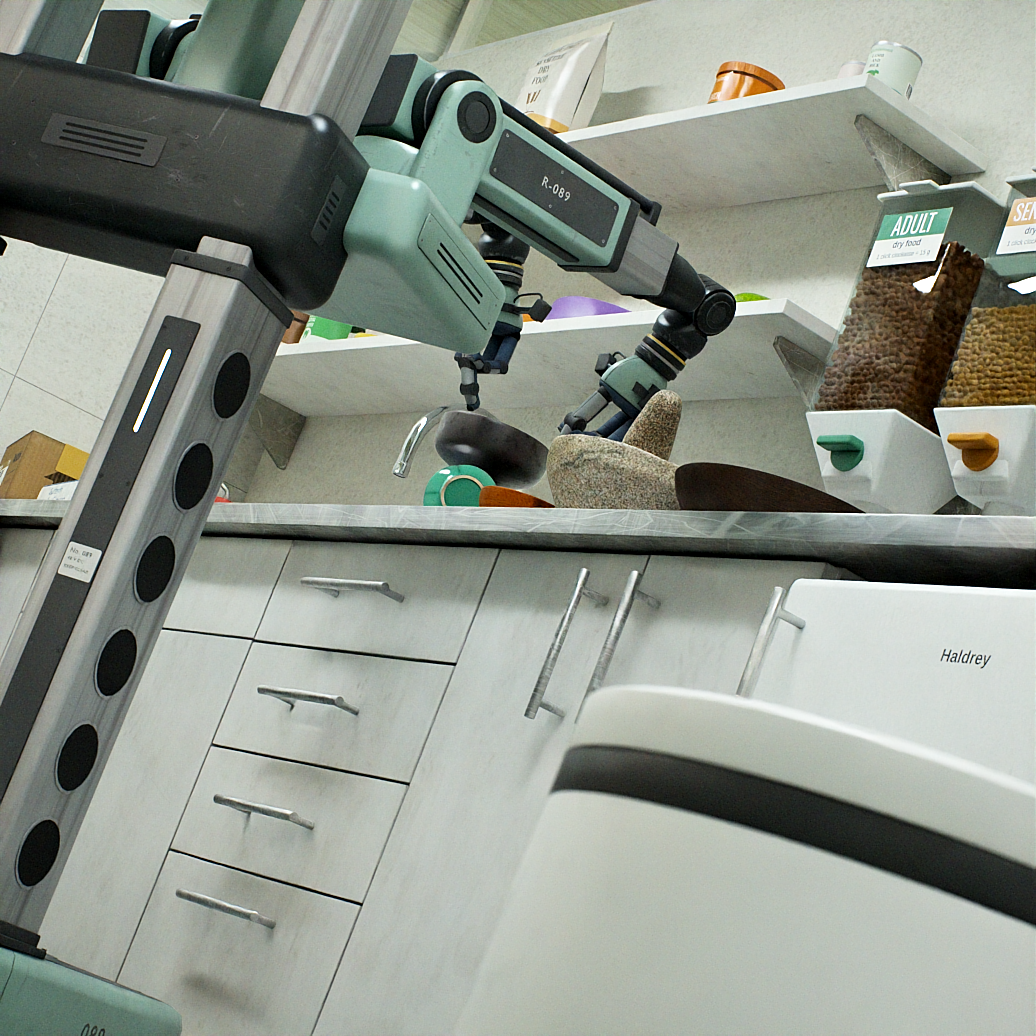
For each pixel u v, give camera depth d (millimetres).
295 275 2483
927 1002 734
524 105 4341
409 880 2801
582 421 3056
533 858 840
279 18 2697
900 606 2283
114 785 3483
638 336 3654
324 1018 2817
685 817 779
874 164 3643
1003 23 3640
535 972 798
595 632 2723
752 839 763
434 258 2578
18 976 2327
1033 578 2266
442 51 5171
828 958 742
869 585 2333
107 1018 2494
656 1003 757
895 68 3536
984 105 3593
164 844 3293
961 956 738
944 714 2176
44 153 2553
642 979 763
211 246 2461
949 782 750
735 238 3961
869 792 754
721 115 3678
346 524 3182
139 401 2408
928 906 741
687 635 2590
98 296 4778
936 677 2205
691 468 2707
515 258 3351
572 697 2704
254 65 2677
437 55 5165
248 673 3310
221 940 3071
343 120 2538
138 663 2433
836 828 754
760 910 753
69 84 2572
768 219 3910
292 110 2485
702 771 782
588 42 4287
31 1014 2361
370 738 2997
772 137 3686
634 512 2686
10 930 2339
